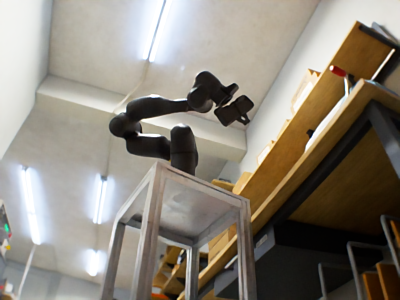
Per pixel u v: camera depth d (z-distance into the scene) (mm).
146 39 2866
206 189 1066
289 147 2014
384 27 1645
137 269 767
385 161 943
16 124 2604
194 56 2991
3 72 2053
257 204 2462
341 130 856
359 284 711
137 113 1464
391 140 667
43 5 2391
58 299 6694
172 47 2925
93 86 3245
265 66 3046
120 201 4705
